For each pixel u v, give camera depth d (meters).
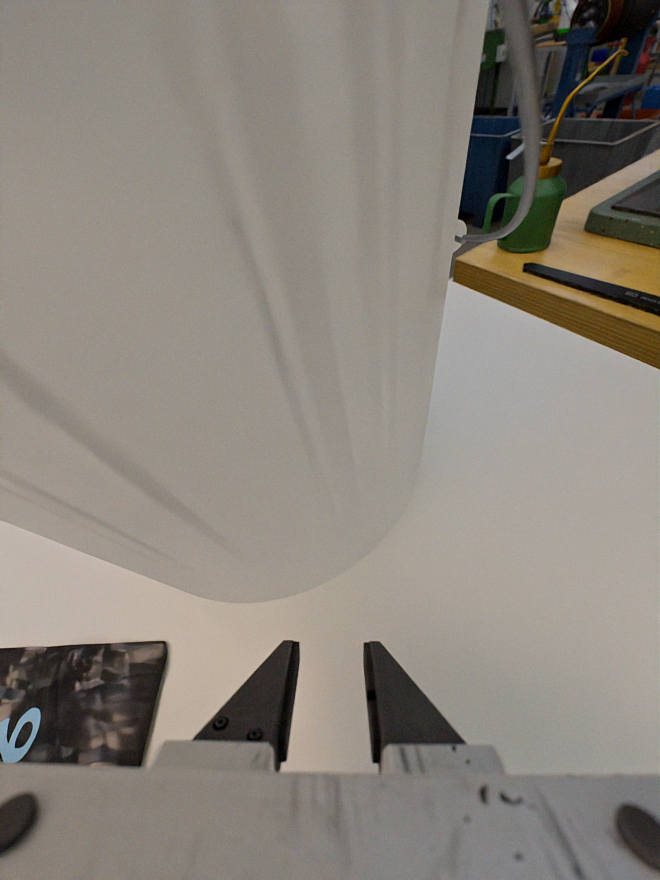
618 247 0.473
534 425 0.268
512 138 1.930
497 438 0.266
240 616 0.212
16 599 0.244
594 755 0.149
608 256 0.463
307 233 0.063
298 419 0.095
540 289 0.441
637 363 0.292
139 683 0.190
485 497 0.236
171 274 0.055
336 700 0.177
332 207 0.063
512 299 0.483
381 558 0.221
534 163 0.064
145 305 0.056
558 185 0.442
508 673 0.173
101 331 0.056
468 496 0.239
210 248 0.055
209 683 0.191
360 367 0.098
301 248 0.064
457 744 0.068
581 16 2.401
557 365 0.306
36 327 0.052
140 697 0.186
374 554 0.224
